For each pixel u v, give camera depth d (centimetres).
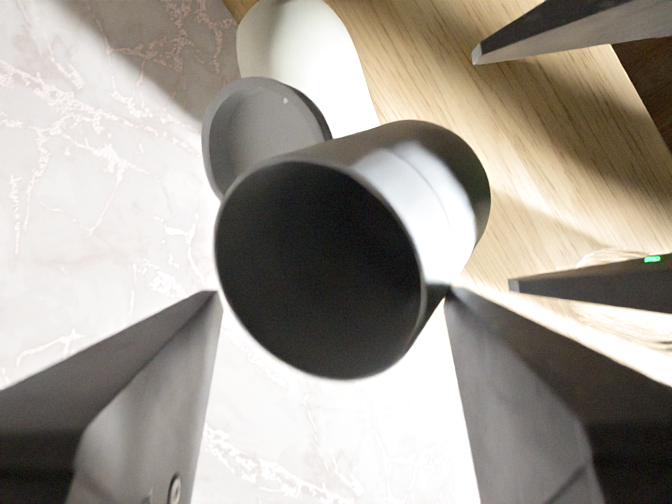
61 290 36.9
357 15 37.5
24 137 36.0
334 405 39.1
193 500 38.7
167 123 36.8
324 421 39.1
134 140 36.6
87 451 7.5
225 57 36.8
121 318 37.4
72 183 36.5
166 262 37.4
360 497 39.8
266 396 38.6
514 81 38.8
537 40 18.5
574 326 40.5
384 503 40.0
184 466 12.4
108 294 37.2
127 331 12.0
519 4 38.5
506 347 10.8
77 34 35.9
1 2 35.3
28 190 36.3
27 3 35.5
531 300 40.0
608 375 9.2
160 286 37.5
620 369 9.5
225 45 36.7
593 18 17.2
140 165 36.8
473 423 13.4
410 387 39.5
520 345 10.8
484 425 12.4
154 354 10.5
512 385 10.4
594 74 39.3
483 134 38.9
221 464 38.7
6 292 36.6
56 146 36.2
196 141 37.0
